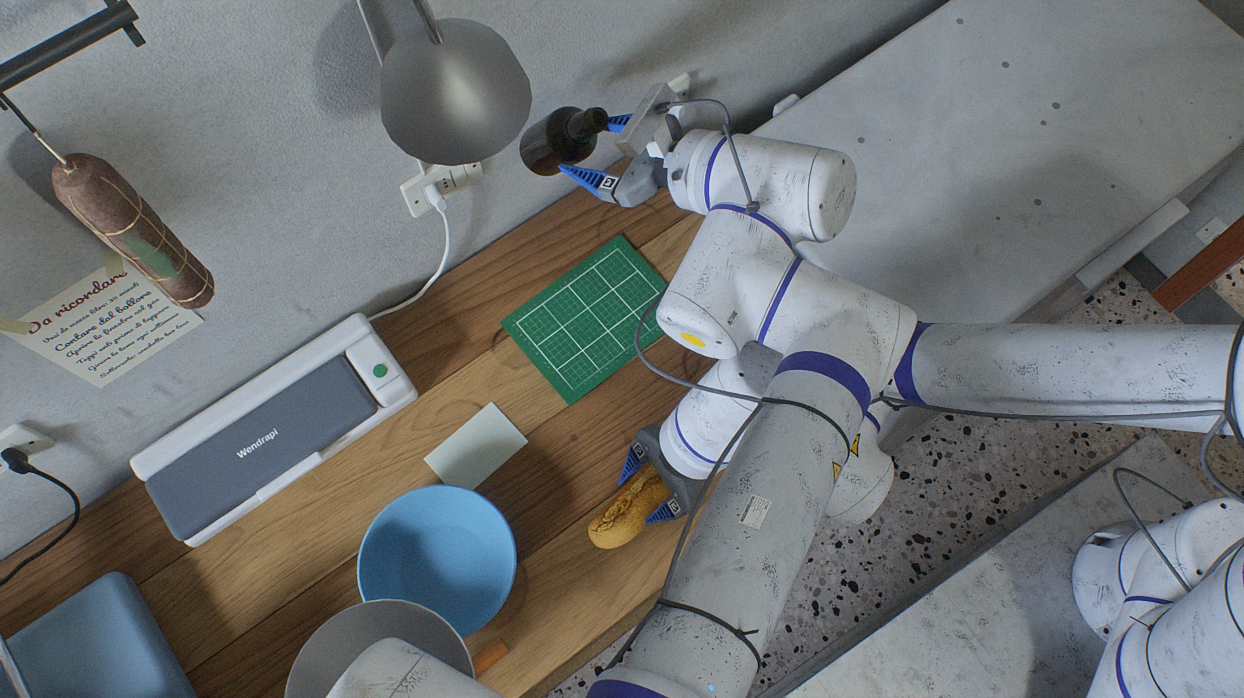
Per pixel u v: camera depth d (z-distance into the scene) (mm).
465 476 1423
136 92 921
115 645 1275
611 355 1487
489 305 1523
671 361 1486
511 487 1418
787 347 1003
